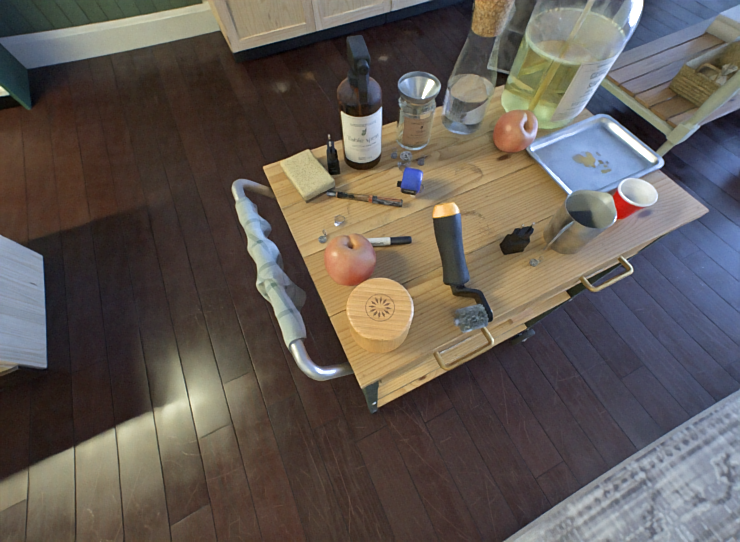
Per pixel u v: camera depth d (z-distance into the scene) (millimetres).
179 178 1730
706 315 1393
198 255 1519
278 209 1639
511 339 1344
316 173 595
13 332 1231
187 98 2019
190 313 1392
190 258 1512
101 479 1127
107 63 2161
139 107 1978
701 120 1486
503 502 1095
